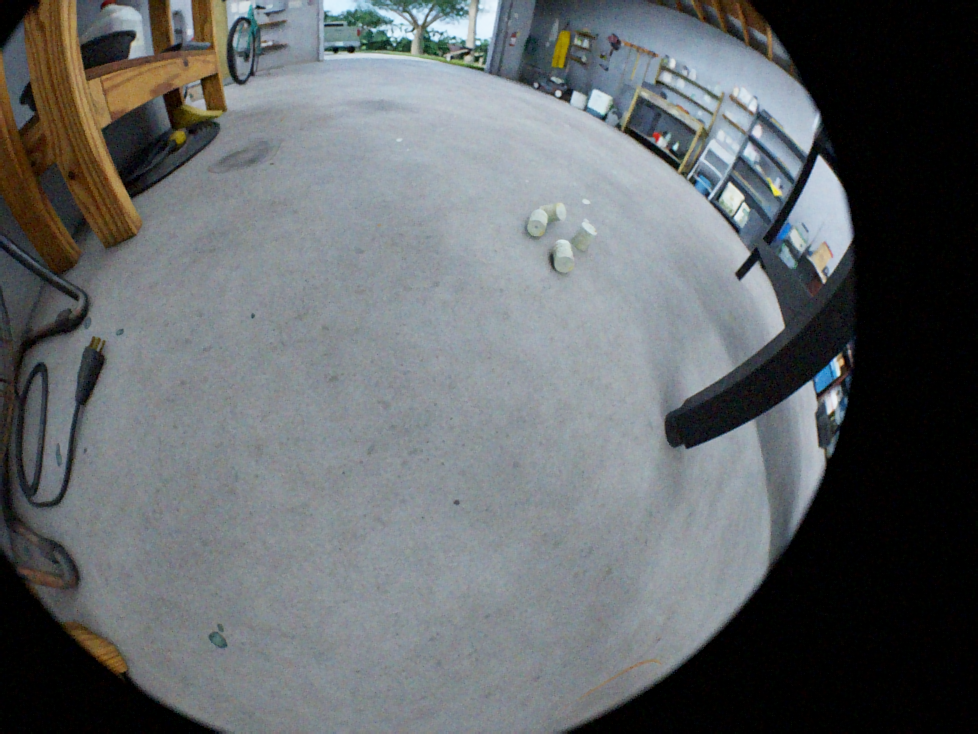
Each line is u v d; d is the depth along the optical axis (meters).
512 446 0.174
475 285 0.272
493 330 0.240
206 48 0.508
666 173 1.297
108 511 0.086
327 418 0.182
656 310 0.275
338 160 0.437
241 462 0.152
